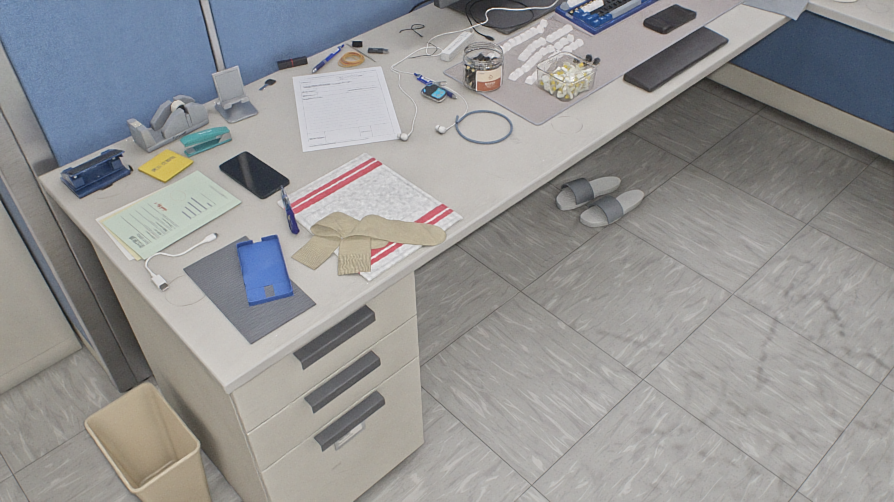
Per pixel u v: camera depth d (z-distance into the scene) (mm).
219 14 1634
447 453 1888
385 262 1322
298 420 1406
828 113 2775
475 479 1837
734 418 1955
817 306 2228
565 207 2530
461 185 1479
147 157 1550
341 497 1688
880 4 2005
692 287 2285
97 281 1766
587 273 2330
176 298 1271
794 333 2155
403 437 1752
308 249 1350
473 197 1453
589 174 2676
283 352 1202
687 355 2102
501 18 1938
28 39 1388
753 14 1970
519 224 2491
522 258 2378
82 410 1986
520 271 2338
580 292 2273
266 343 1201
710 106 2976
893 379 2040
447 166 1522
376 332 1439
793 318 2195
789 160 2726
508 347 2126
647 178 2658
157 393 1686
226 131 1569
